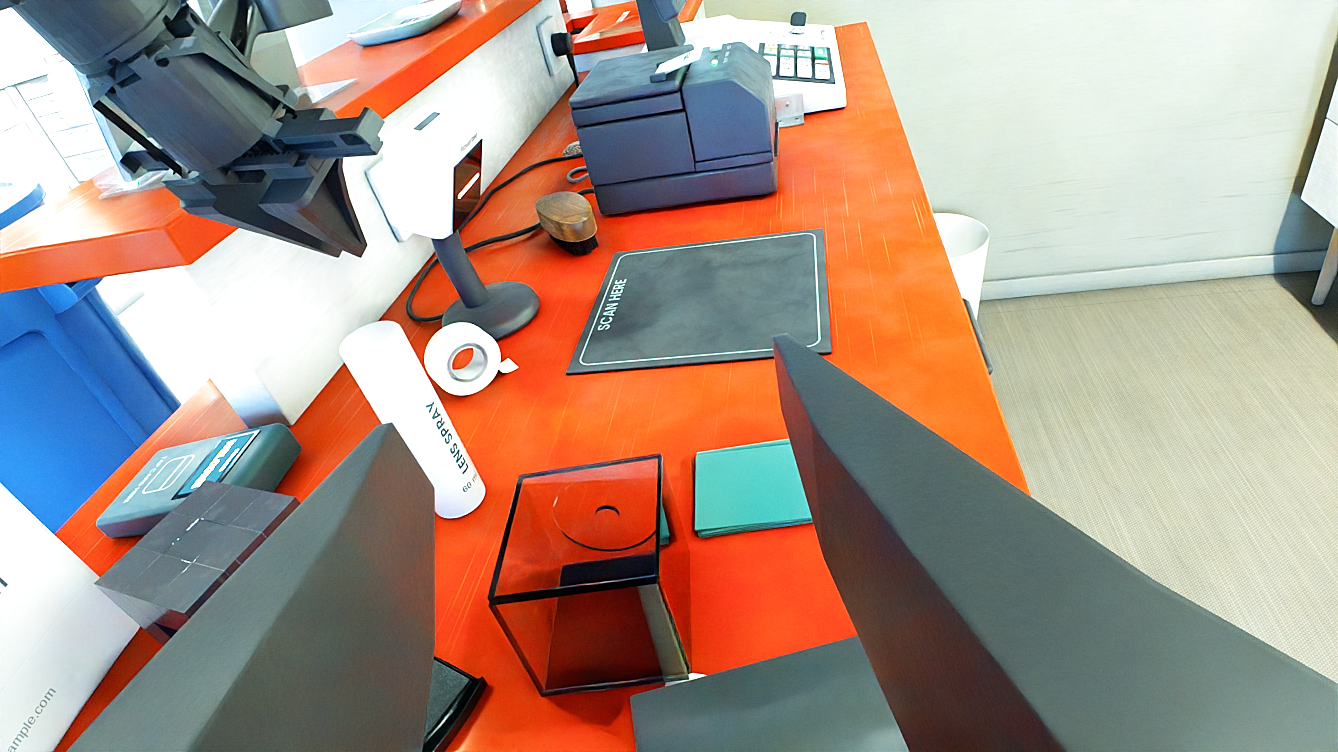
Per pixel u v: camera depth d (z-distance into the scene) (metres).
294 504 0.386
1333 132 1.532
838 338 0.531
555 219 0.705
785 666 0.255
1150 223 1.860
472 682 0.353
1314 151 1.693
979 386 0.460
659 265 0.672
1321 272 1.720
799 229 0.681
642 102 0.702
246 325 0.540
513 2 1.026
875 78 0.996
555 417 0.521
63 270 0.490
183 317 0.518
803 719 0.239
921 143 1.802
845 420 0.053
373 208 0.703
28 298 1.708
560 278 0.697
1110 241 1.904
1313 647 1.129
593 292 0.661
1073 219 1.879
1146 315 1.860
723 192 0.752
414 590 0.065
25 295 1.701
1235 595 1.226
